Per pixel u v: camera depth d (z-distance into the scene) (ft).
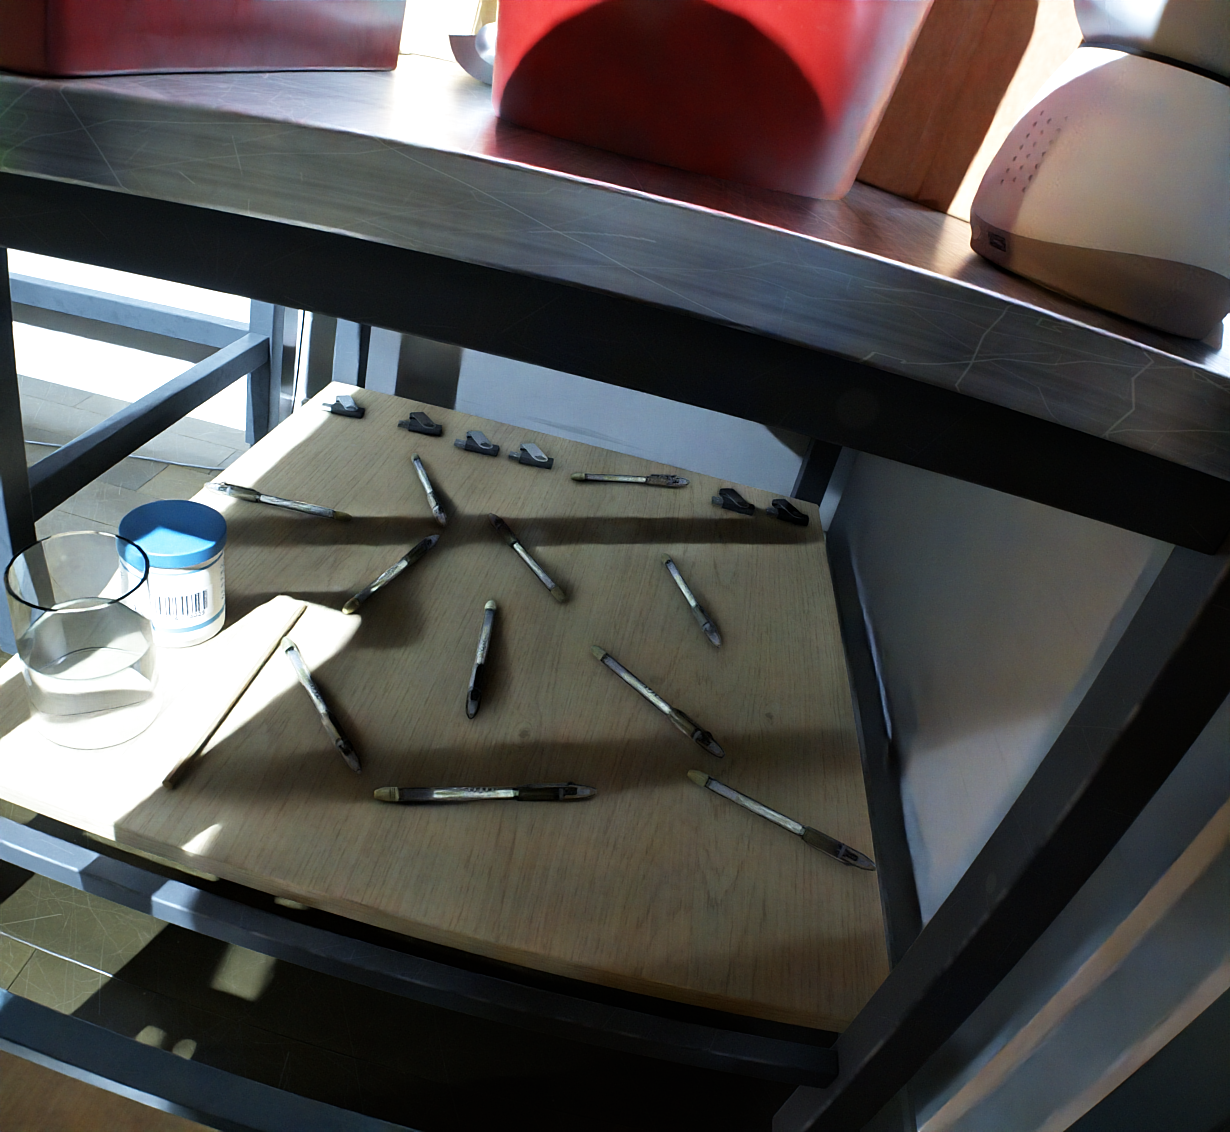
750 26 0.853
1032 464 0.883
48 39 0.712
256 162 0.739
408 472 3.021
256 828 1.643
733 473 3.811
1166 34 0.717
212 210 0.859
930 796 2.071
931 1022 1.344
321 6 1.191
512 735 2.043
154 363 3.879
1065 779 1.100
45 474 2.304
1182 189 0.740
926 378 0.763
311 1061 1.682
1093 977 1.231
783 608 2.799
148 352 3.870
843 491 3.780
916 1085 1.659
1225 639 0.921
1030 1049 1.325
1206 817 1.097
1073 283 0.818
